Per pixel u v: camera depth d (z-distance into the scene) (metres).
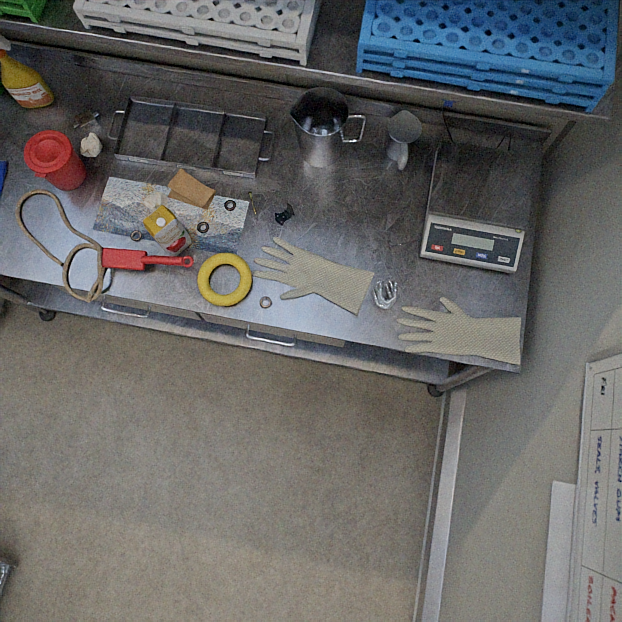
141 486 2.264
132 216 1.583
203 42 1.097
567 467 1.208
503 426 1.678
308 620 2.138
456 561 1.906
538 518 1.308
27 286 2.479
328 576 2.176
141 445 2.304
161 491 2.258
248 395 2.352
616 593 0.921
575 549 1.083
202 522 2.228
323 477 2.267
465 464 2.019
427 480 2.262
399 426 2.315
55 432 2.320
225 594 2.162
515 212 1.482
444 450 2.178
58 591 2.169
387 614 2.141
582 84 1.020
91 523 2.230
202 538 2.213
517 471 1.496
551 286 1.500
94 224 1.582
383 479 2.264
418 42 1.025
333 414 2.330
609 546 0.967
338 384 2.360
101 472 2.278
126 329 2.426
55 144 1.500
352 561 2.188
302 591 2.163
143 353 2.400
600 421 1.078
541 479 1.331
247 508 2.240
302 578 2.174
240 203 1.594
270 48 1.080
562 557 1.090
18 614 2.150
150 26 1.095
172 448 2.300
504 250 1.493
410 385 2.357
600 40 1.009
